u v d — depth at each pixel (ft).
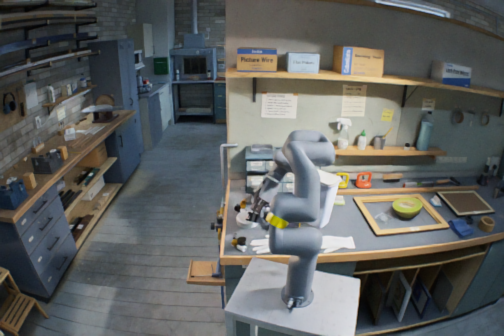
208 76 19.068
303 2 5.073
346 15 5.175
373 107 5.878
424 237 4.584
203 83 19.043
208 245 8.861
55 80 9.338
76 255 7.991
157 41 17.664
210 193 11.721
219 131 18.737
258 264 4.005
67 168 7.246
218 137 17.709
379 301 5.435
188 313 6.512
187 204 10.942
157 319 6.268
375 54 4.893
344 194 5.928
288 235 3.017
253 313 3.237
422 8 11.290
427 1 10.884
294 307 3.309
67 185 8.901
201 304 6.791
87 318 5.974
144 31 15.970
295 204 3.019
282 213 3.017
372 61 4.943
